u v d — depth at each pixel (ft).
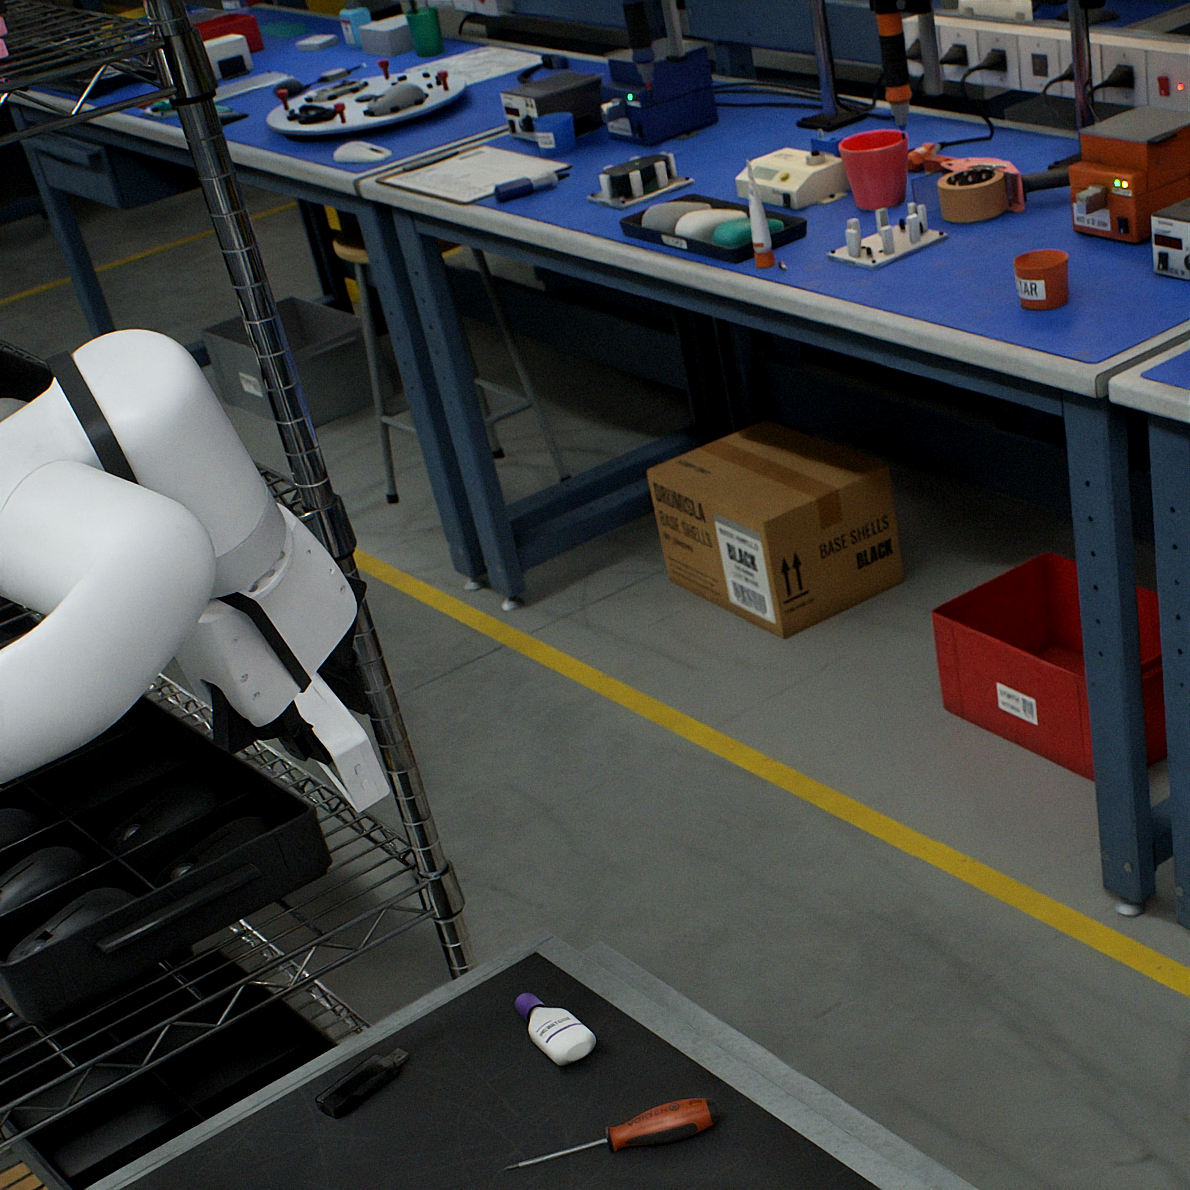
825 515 12.712
